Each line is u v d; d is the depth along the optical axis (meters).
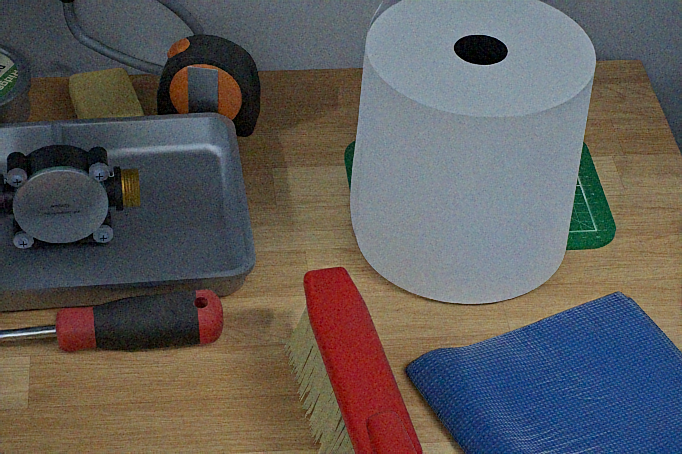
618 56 1.384
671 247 1.185
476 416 1.033
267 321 1.112
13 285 1.087
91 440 1.026
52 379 1.064
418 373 1.068
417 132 1.054
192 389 1.062
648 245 1.185
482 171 1.057
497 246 1.098
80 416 1.041
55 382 1.062
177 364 1.078
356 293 1.047
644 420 1.047
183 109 1.249
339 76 1.327
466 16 1.115
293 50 1.347
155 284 1.098
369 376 0.989
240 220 1.147
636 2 1.353
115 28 1.316
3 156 1.224
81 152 1.129
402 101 1.049
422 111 1.042
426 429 1.044
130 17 1.311
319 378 1.040
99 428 1.034
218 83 1.230
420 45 1.087
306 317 1.068
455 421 1.036
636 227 1.200
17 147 1.223
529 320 1.122
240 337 1.099
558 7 1.346
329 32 1.340
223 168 1.223
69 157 1.119
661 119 1.300
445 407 1.044
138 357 1.082
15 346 1.085
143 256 1.153
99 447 1.022
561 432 1.038
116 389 1.060
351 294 1.046
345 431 0.994
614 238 1.190
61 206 1.123
